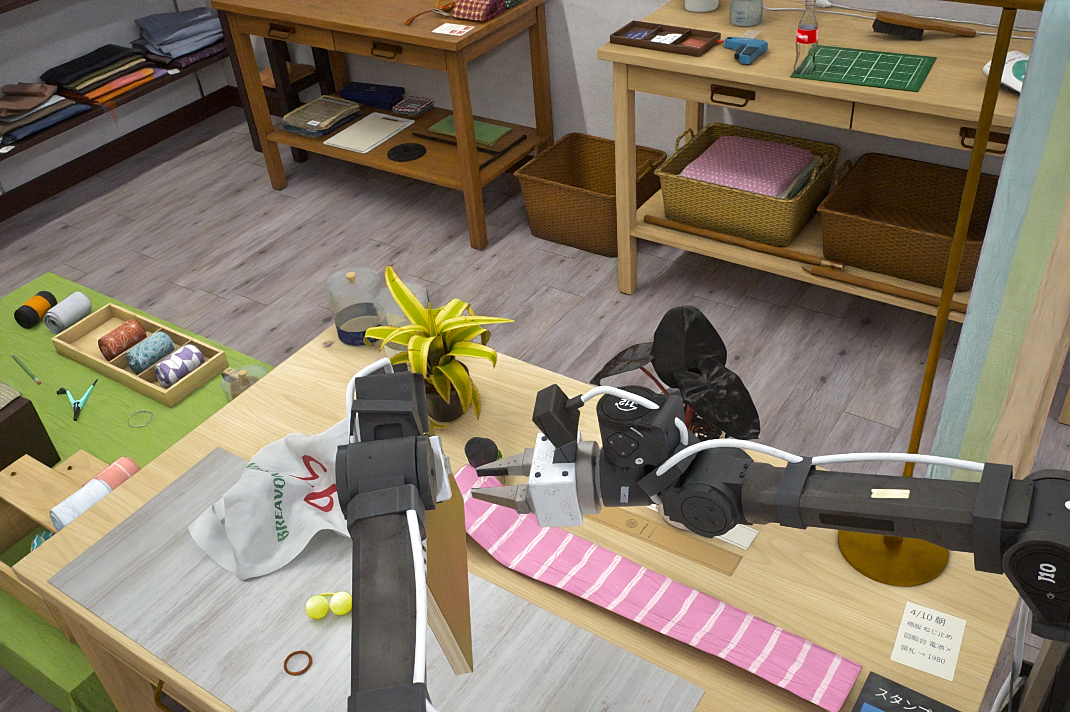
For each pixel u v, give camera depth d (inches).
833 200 107.98
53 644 65.41
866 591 49.24
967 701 44.07
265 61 171.40
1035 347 39.97
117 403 85.58
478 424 61.65
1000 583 48.97
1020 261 38.24
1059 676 31.60
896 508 31.07
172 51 156.27
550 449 37.53
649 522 54.00
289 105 154.88
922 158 114.05
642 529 53.62
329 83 160.56
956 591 48.80
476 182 128.73
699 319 50.94
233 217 147.97
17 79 148.90
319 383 66.27
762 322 116.49
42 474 71.25
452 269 131.36
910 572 49.61
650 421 34.22
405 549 27.72
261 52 170.69
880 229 102.22
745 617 48.38
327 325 123.27
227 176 159.27
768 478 33.80
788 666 45.94
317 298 128.37
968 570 49.76
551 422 35.08
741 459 35.02
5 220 153.20
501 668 47.33
